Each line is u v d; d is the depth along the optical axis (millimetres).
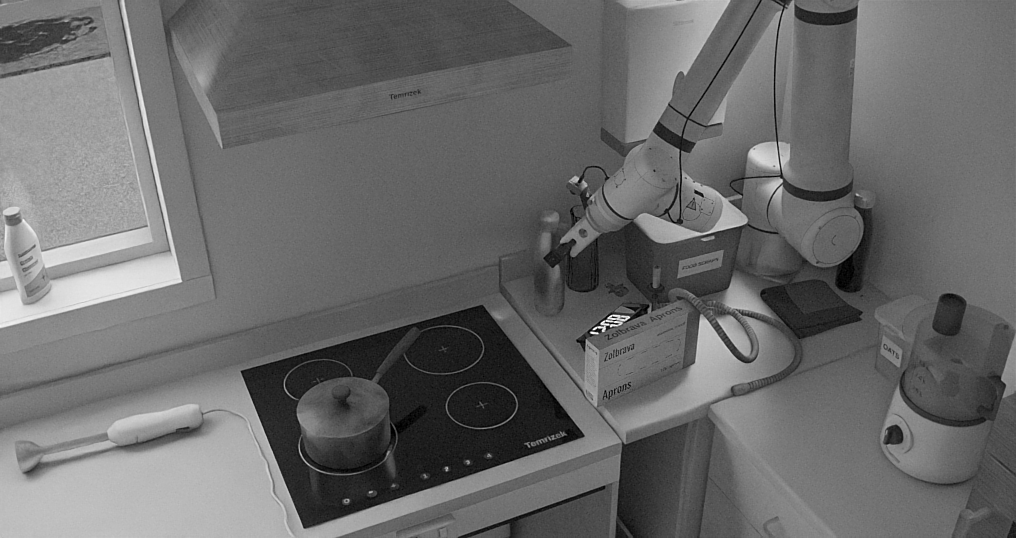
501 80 1721
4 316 2075
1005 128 2025
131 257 2247
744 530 2191
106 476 2026
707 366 2271
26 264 2069
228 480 2019
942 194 2238
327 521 1928
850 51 2087
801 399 2172
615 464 2133
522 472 2034
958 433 1873
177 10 1896
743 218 2418
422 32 1692
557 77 1765
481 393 2230
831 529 1865
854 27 2065
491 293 2547
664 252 2357
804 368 2259
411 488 1995
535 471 2037
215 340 2286
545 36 1743
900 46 2239
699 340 2349
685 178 2195
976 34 2030
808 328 2364
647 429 2120
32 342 2090
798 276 2562
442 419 2161
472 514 2022
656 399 2181
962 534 1486
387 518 1935
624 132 2364
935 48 2144
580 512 2446
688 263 2405
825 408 2146
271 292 2306
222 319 2286
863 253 2424
